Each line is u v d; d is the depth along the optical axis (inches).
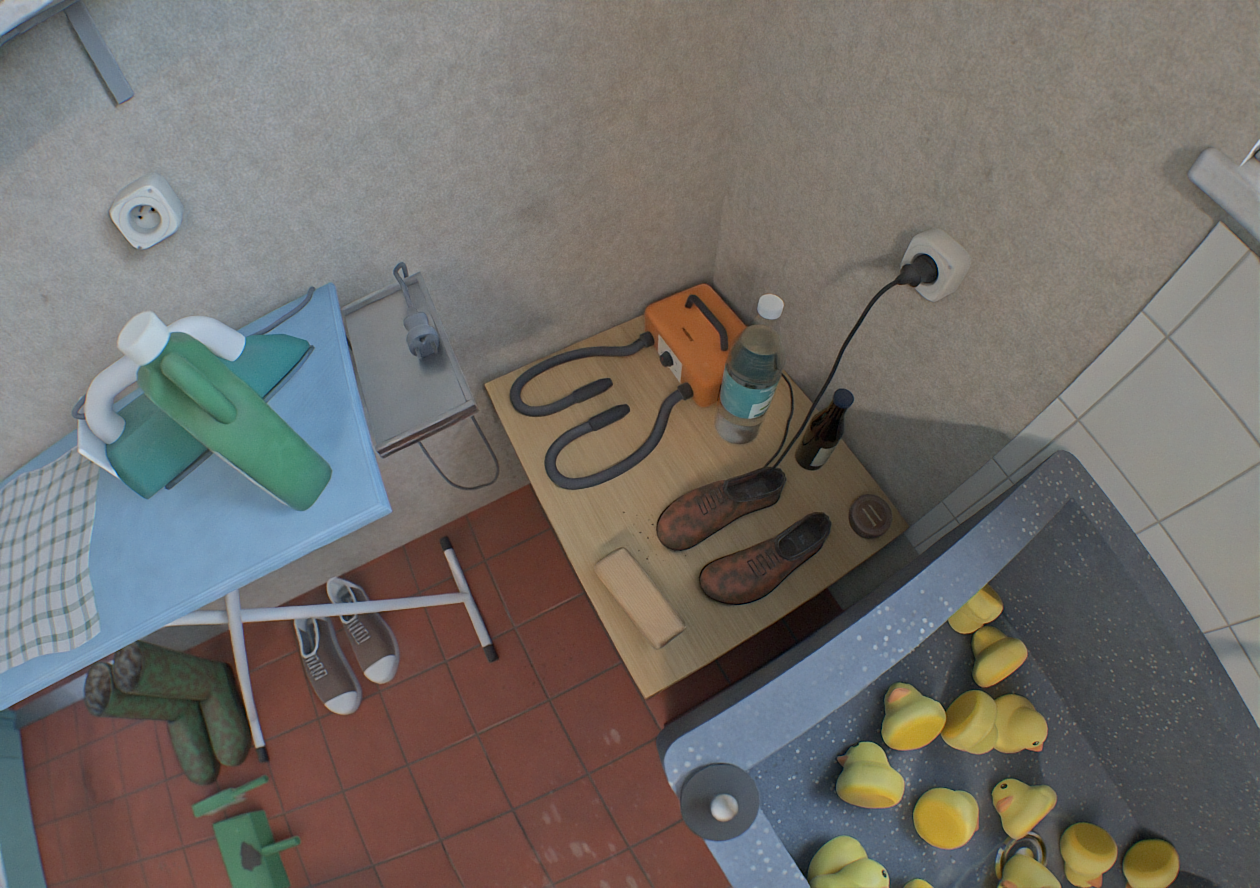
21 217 13.00
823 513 30.62
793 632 47.65
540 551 52.43
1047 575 20.47
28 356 16.96
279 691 44.00
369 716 43.41
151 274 19.21
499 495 55.08
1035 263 17.64
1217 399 12.12
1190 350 12.61
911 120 19.75
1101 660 18.29
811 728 22.17
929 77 17.68
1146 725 16.12
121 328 19.90
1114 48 10.56
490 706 44.45
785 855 12.32
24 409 18.38
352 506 17.92
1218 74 8.07
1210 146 9.36
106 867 30.66
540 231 31.37
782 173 29.73
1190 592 14.82
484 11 19.05
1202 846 12.94
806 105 24.96
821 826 19.69
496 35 20.28
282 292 24.74
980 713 19.24
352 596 46.58
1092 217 14.42
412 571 51.23
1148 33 9.31
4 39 6.29
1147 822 16.34
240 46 14.67
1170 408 14.06
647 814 39.41
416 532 52.17
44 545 16.42
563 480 34.02
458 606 49.42
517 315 36.17
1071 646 19.99
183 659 37.56
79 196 14.39
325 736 42.05
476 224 28.54
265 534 17.28
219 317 23.37
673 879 36.24
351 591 46.92
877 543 32.06
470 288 32.07
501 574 51.18
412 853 36.84
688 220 37.05
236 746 38.70
